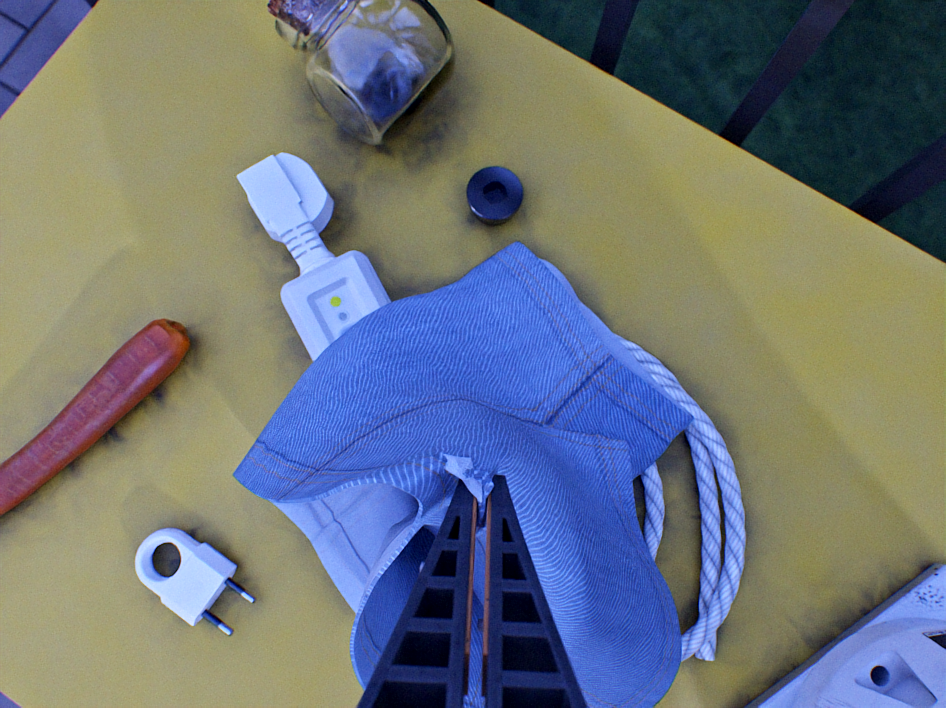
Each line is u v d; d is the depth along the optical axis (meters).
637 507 0.371
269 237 0.400
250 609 0.361
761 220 0.402
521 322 0.365
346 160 0.410
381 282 0.395
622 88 0.418
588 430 0.359
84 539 0.368
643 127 0.413
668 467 0.375
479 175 0.388
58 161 0.410
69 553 0.367
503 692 0.150
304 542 0.368
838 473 0.374
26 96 0.418
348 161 0.409
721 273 0.396
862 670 0.320
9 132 0.413
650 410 0.355
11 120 0.415
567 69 0.421
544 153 0.410
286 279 0.396
